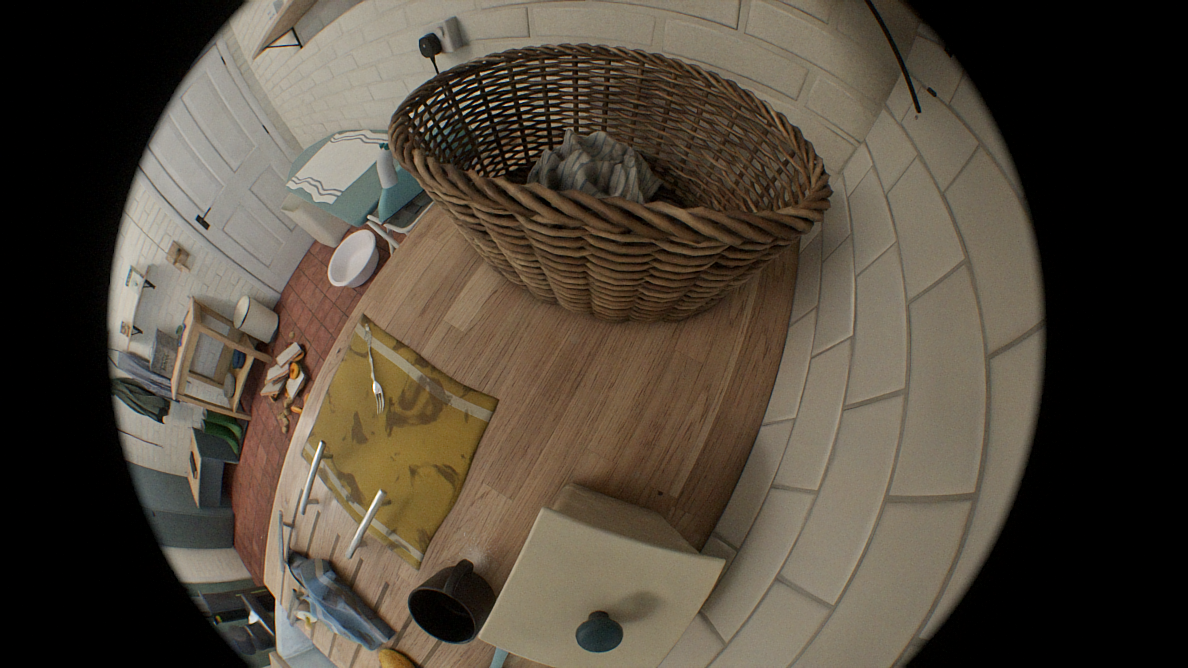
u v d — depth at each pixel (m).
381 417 0.352
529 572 0.148
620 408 0.350
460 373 0.372
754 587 0.154
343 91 0.594
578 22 0.293
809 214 0.160
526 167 0.485
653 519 0.250
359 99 0.624
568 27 0.307
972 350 0.054
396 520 0.302
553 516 0.161
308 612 0.196
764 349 0.364
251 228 1.087
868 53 0.102
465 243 0.442
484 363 0.375
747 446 0.323
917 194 0.117
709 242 0.171
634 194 0.312
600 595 0.140
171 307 0.523
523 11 0.289
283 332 1.448
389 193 0.479
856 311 0.209
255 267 1.241
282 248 1.430
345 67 0.472
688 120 0.320
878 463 0.113
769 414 0.318
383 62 0.455
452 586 0.215
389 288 0.423
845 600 0.066
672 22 0.240
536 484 0.322
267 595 0.387
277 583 0.215
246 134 0.678
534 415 0.351
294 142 1.090
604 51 0.280
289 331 1.447
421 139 0.289
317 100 0.663
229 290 1.056
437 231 0.456
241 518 0.913
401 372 0.373
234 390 1.087
